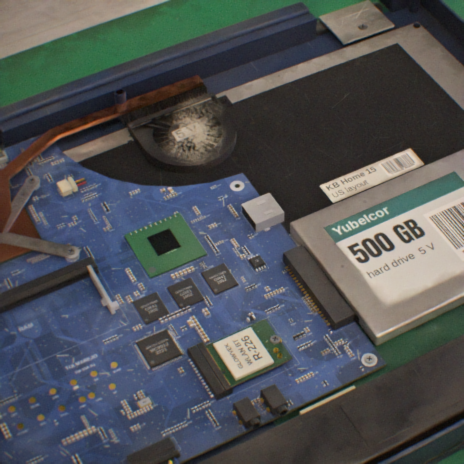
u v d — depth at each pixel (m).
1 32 0.594
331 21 0.579
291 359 0.431
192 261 0.467
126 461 0.401
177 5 0.609
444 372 0.423
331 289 0.452
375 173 0.508
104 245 0.472
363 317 0.443
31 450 0.402
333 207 0.483
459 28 0.572
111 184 0.496
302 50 0.569
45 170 0.501
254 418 0.410
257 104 0.538
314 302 0.453
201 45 0.546
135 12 0.604
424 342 0.446
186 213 0.485
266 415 0.416
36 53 0.579
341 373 0.430
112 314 0.447
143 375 0.427
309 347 0.438
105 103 0.528
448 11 0.575
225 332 0.442
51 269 0.462
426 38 0.576
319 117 0.533
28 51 0.580
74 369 0.428
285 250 0.472
